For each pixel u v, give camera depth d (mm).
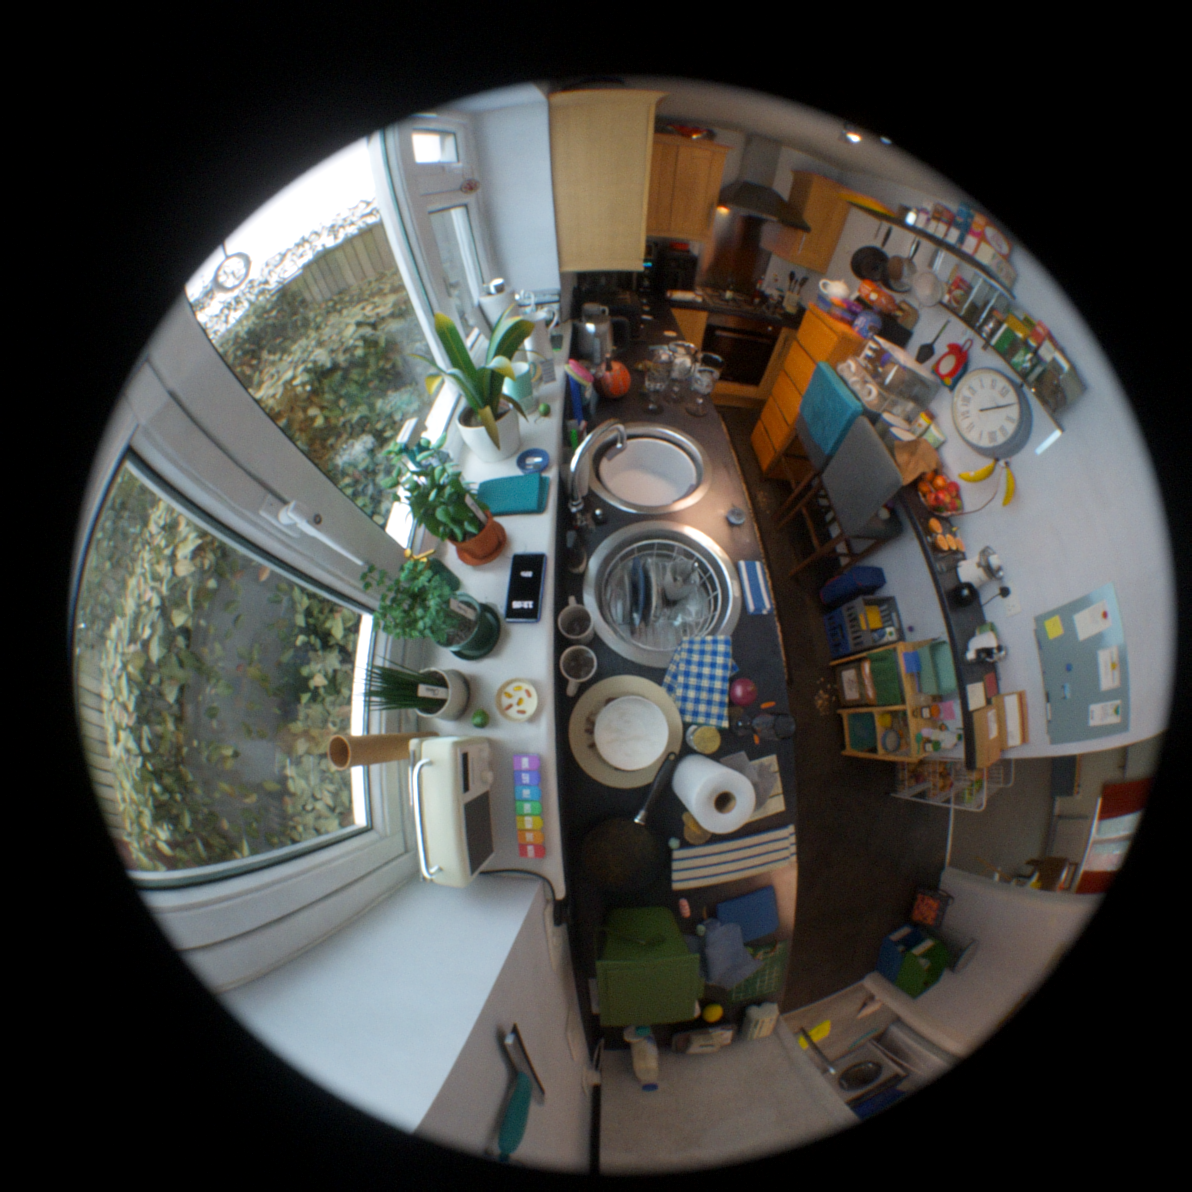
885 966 948
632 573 920
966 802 875
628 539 887
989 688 763
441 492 442
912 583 1316
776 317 1473
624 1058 382
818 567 1899
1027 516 572
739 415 2320
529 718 512
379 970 145
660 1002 345
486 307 497
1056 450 326
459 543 503
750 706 746
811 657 1720
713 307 1453
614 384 960
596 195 411
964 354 547
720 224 1049
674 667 756
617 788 684
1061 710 427
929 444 912
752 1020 409
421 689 382
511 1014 177
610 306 1039
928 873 1256
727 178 634
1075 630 386
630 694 728
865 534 1303
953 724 967
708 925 575
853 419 1067
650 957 389
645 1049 364
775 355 1768
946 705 994
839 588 1622
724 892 607
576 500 782
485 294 485
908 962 786
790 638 1750
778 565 1889
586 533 873
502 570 589
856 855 1360
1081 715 318
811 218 712
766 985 497
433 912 288
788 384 1496
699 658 759
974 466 787
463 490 432
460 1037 95
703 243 1233
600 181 354
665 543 948
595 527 880
